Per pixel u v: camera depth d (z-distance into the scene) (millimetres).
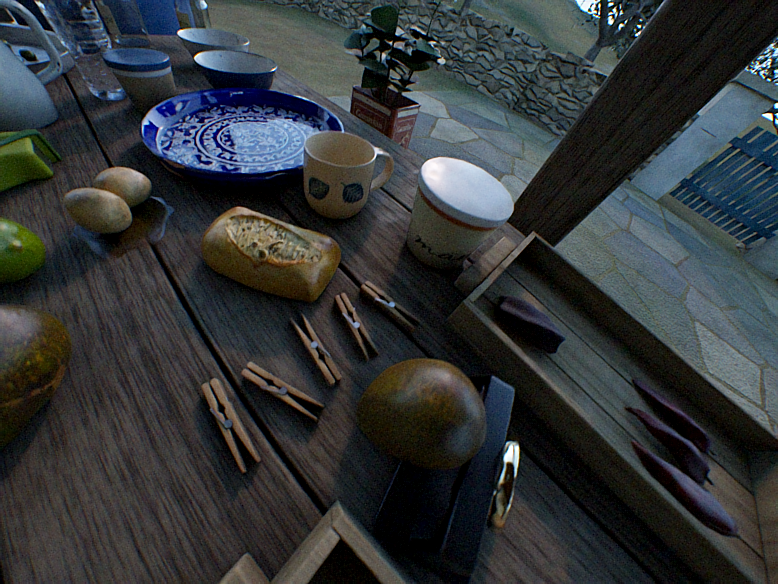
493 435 162
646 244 2383
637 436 231
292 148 375
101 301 194
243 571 110
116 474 137
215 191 301
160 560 122
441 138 2530
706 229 3364
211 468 153
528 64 3734
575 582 158
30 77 270
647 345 285
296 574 106
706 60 231
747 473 234
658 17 239
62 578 108
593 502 194
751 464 239
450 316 255
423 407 134
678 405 268
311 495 172
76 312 183
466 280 269
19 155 222
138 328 190
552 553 167
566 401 196
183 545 128
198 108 383
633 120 295
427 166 255
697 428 235
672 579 170
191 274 230
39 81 282
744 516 205
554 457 210
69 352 147
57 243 211
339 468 172
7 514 114
